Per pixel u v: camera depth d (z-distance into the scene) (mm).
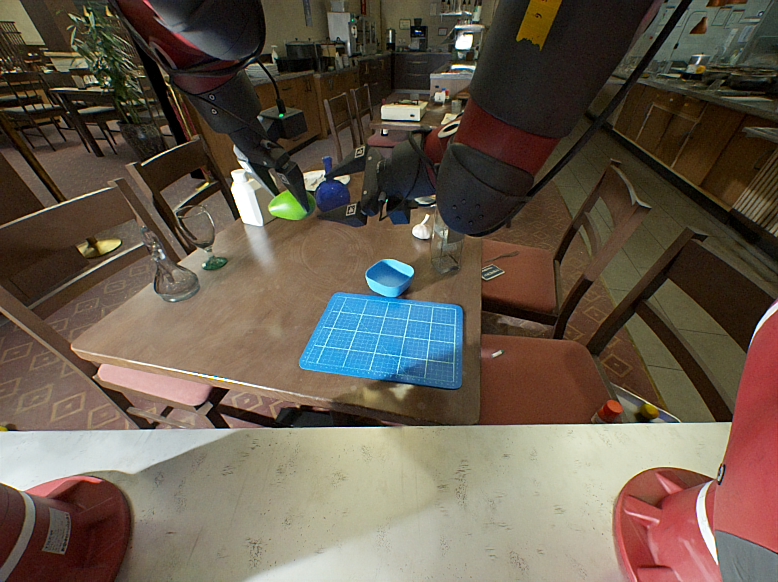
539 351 934
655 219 2621
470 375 543
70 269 1823
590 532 350
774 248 2160
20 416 1242
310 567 326
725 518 102
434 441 428
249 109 415
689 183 2978
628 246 2278
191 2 241
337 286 736
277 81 3378
